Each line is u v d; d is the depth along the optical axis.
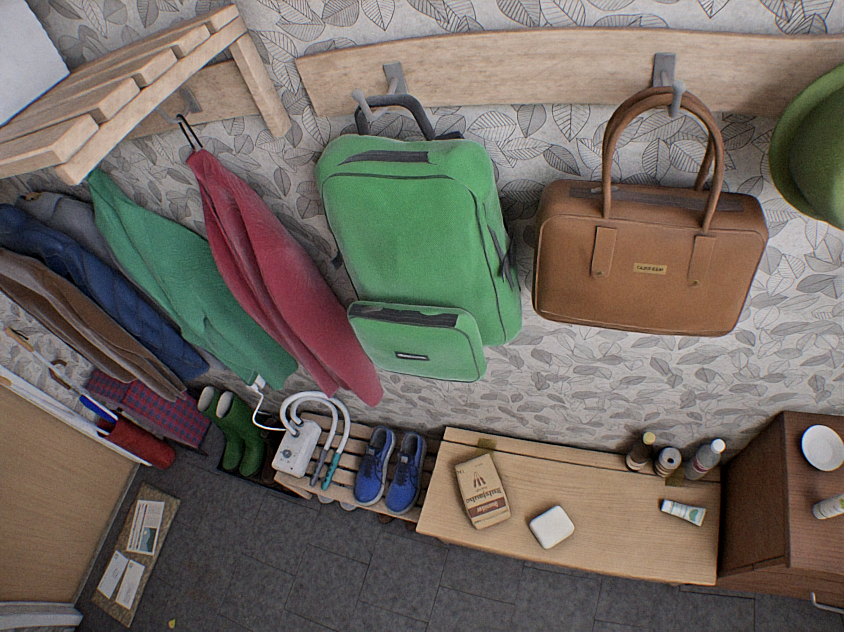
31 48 0.489
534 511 1.256
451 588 1.557
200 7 0.487
